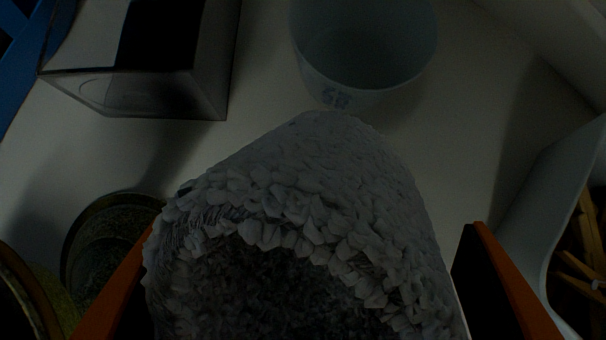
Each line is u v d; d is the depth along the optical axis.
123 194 0.197
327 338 0.096
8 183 0.197
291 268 0.108
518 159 0.210
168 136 0.204
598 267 0.166
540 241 0.140
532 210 0.167
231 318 0.070
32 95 0.205
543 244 0.136
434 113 0.211
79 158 0.201
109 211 0.189
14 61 0.169
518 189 0.208
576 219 0.172
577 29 0.172
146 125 0.205
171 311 0.051
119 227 0.177
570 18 0.170
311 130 0.080
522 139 0.212
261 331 0.079
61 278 0.189
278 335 0.082
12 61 0.167
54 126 0.203
